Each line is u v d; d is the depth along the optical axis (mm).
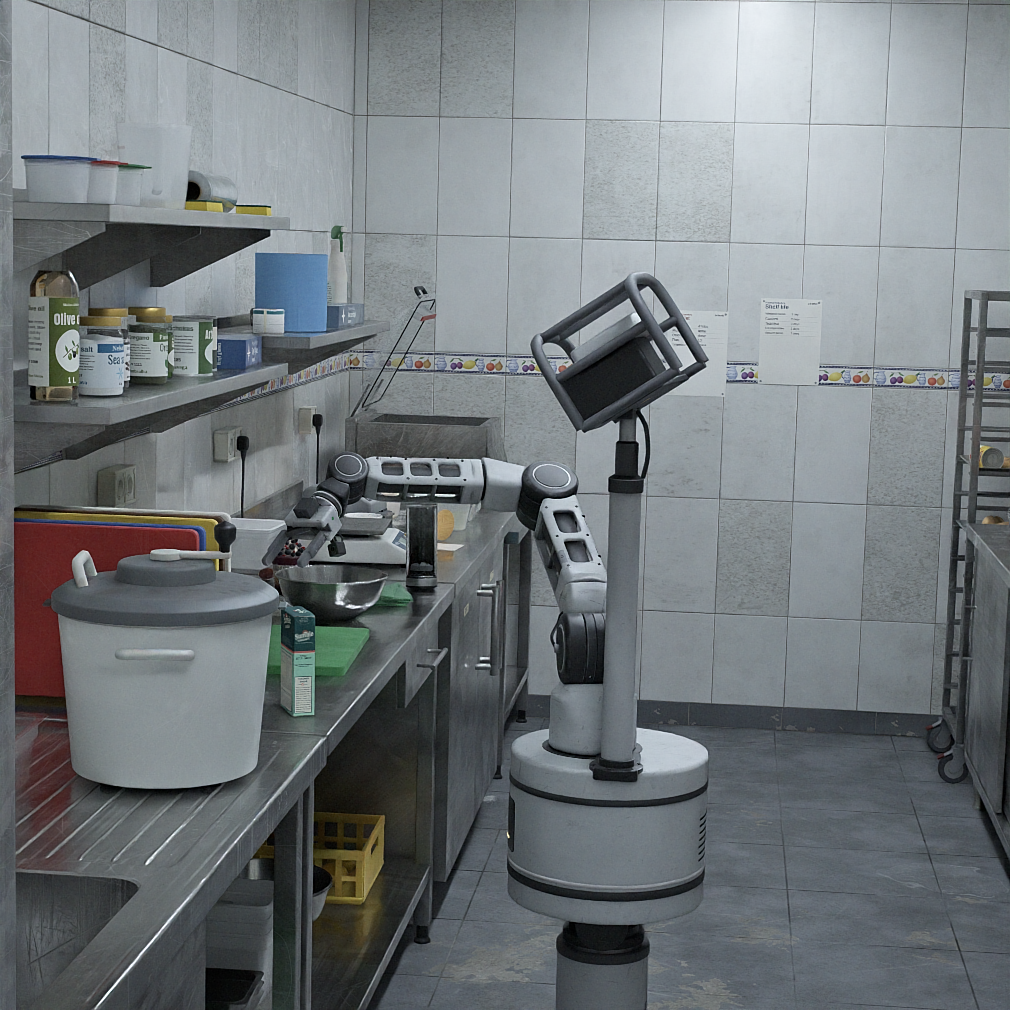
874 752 7005
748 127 7041
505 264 7191
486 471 3791
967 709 6332
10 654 1879
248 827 2837
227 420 5550
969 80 6940
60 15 4062
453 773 5094
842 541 7180
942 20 6926
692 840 3456
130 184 4577
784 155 7039
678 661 7298
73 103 4163
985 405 6464
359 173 7208
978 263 7012
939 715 7220
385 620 4412
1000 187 6973
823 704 7259
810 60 6990
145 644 2951
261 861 4538
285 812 3068
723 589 7248
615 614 3338
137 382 3978
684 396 7179
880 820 6166
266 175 5894
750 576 7232
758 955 4956
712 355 7147
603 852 3384
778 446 7164
